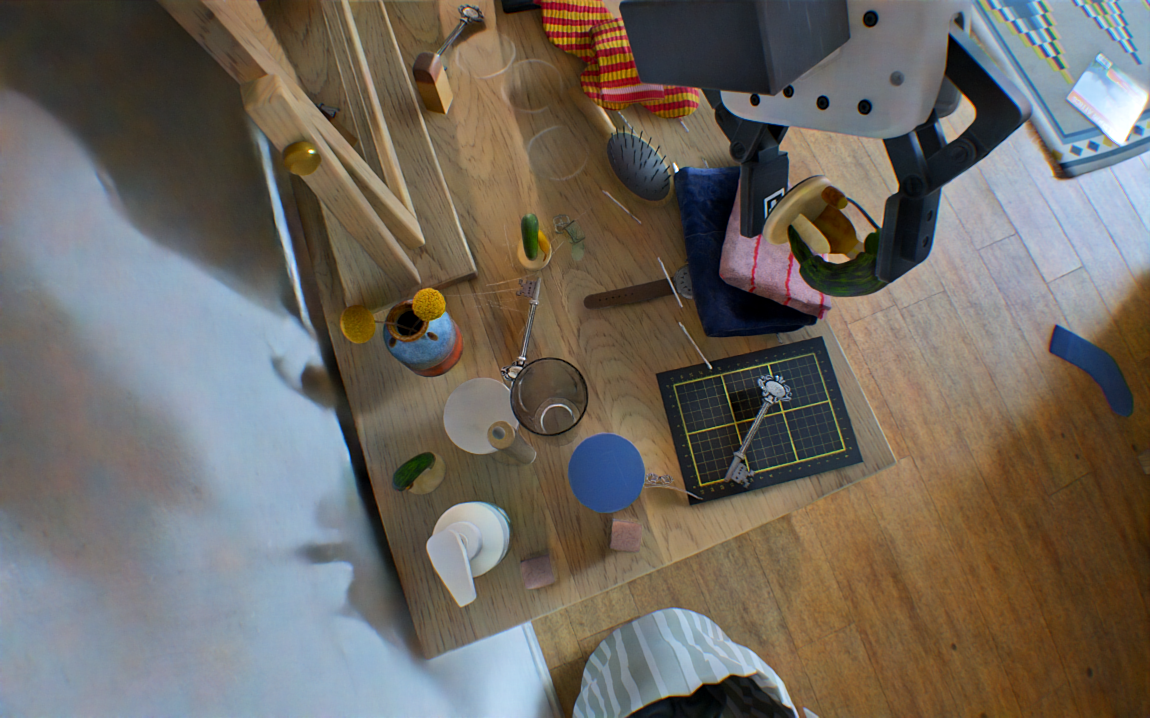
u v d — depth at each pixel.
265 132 0.346
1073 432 1.323
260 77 0.336
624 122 0.697
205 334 0.401
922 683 1.183
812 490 0.581
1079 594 1.220
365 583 0.516
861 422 0.598
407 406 0.608
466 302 0.638
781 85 0.188
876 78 0.219
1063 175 1.513
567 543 0.570
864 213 0.291
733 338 0.624
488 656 0.834
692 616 1.145
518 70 0.719
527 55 0.725
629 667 0.885
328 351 0.652
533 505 0.580
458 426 0.551
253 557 0.359
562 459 0.592
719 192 0.648
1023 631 1.204
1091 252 1.450
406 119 0.681
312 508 0.470
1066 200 1.492
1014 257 1.447
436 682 0.588
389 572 0.585
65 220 0.287
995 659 1.190
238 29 0.314
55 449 0.232
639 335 0.626
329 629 0.418
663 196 0.655
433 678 0.584
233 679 0.291
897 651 1.203
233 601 0.320
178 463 0.319
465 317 0.633
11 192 0.250
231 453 0.380
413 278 0.603
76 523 0.229
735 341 0.623
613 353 0.621
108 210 0.330
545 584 0.492
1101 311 1.405
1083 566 1.237
